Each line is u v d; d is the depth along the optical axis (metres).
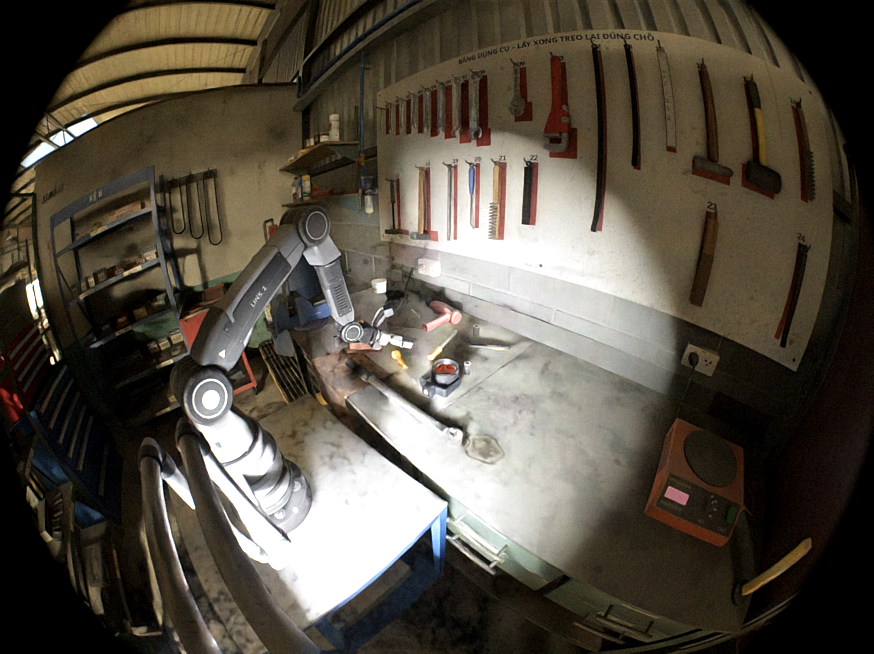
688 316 0.564
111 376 1.136
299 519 0.444
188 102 1.094
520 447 0.605
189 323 1.380
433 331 1.128
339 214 1.889
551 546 0.376
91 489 0.435
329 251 0.538
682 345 0.639
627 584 0.262
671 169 0.468
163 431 1.397
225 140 1.539
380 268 1.704
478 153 0.882
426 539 0.919
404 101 1.011
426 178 1.102
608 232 0.675
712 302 0.497
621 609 0.268
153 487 0.089
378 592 0.662
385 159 1.243
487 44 0.760
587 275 0.770
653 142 0.471
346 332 0.651
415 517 0.494
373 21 1.064
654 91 0.389
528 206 0.791
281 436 0.671
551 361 0.923
